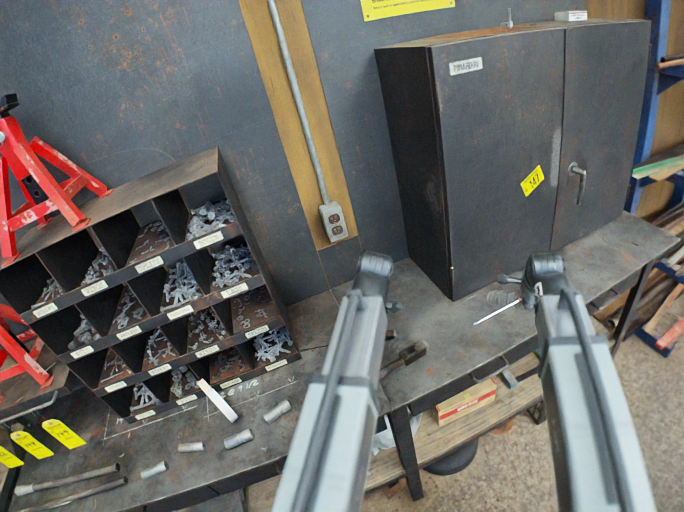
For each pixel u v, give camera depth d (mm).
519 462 1366
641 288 1107
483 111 708
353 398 431
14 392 694
